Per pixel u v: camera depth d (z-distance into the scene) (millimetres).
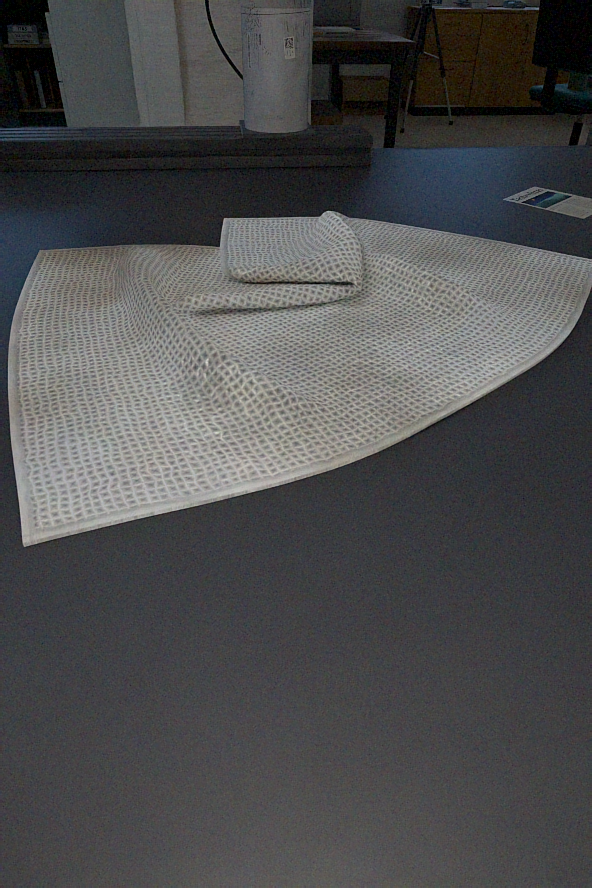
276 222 680
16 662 248
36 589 278
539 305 516
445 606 273
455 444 367
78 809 205
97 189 784
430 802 208
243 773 215
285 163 877
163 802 207
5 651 252
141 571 287
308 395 399
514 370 431
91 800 207
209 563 291
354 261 516
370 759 219
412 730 228
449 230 674
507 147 1016
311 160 879
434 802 208
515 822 204
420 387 412
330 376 422
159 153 856
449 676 246
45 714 231
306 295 501
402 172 869
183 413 384
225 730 227
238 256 590
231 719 230
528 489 336
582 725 230
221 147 854
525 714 233
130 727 228
